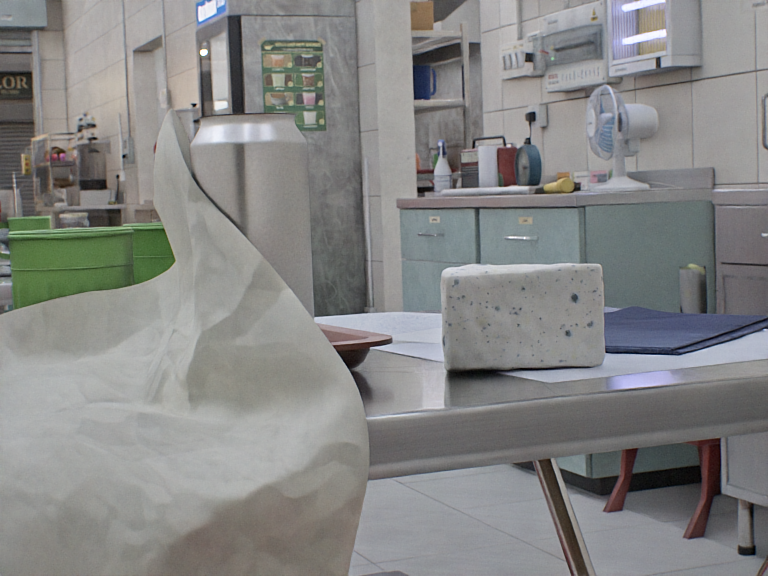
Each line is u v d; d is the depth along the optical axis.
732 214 3.129
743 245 3.098
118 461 0.692
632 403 0.826
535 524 3.603
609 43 4.239
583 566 1.267
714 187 3.960
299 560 0.704
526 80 4.980
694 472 4.012
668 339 1.023
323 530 0.702
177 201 0.814
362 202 6.571
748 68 3.782
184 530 0.674
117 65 11.870
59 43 14.418
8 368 0.898
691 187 4.036
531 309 0.916
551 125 4.829
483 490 4.033
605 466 3.866
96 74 12.803
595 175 4.413
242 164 0.757
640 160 4.312
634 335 1.059
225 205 0.761
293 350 0.730
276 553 0.700
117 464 0.690
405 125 6.393
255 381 0.745
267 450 0.709
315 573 0.708
